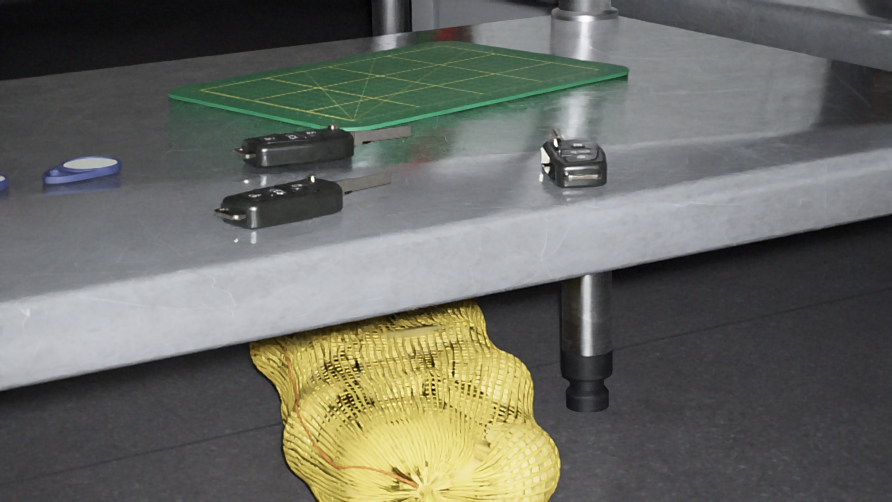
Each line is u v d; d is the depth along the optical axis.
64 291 0.814
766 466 1.419
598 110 1.138
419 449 1.220
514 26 1.432
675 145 1.046
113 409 1.566
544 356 1.666
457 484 1.224
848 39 1.444
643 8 1.650
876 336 1.695
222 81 1.240
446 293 0.904
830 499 1.358
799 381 1.590
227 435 1.504
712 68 1.255
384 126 1.108
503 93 1.181
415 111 1.136
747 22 1.538
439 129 1.099
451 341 1.356
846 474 1.401
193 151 1.060
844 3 1.497
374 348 1.347
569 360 1.525
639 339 1.703
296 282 0.863
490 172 0.997
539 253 0.925
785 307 1.781
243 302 0.851
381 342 1.355
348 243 0.877
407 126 1.060
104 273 0.838
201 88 1.219
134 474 1.433
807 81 1.206
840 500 1.356
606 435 1.485
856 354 1.651
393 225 0.902
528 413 1.295
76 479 1.427
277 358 1.420
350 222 0.909
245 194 0.911
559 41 1.365
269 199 0.903
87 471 1.441
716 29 1.572
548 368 1.636
